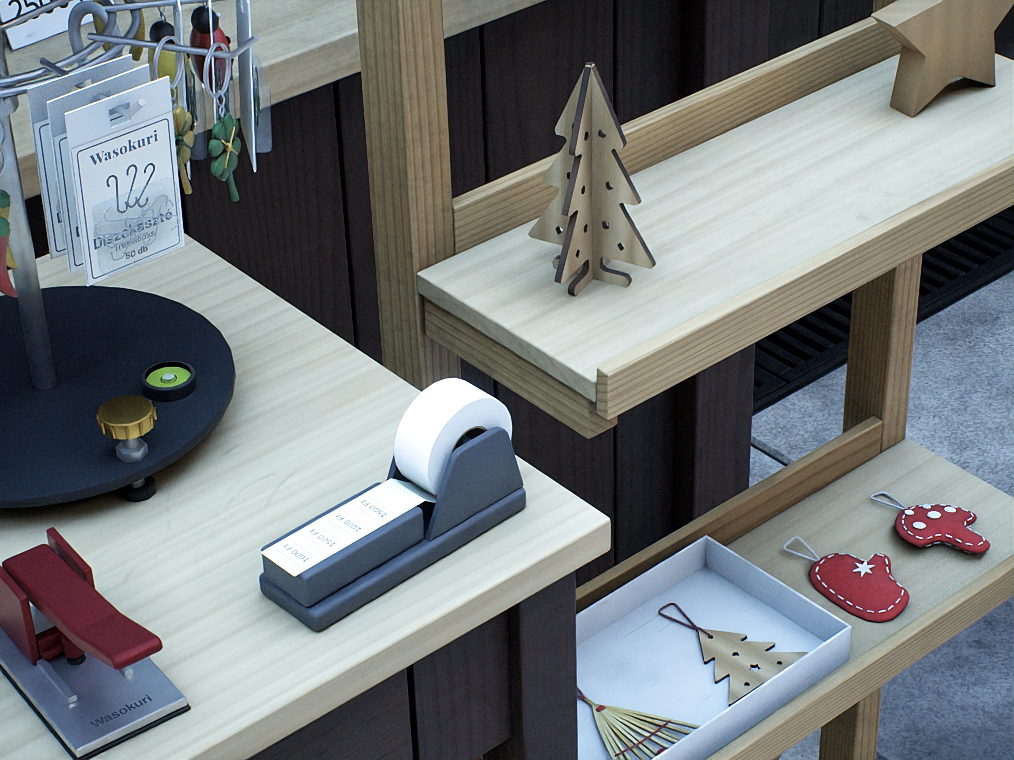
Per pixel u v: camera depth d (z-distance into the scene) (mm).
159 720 900
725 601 1489
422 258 1217
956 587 1501
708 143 1336
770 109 1369
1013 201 1299
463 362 1605
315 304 1479
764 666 1428
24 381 1078
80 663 923
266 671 926
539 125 1552
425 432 967
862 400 1628
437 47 1156
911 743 2082
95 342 1107
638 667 1435
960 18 1338
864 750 1822
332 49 1363
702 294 1189
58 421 1048
